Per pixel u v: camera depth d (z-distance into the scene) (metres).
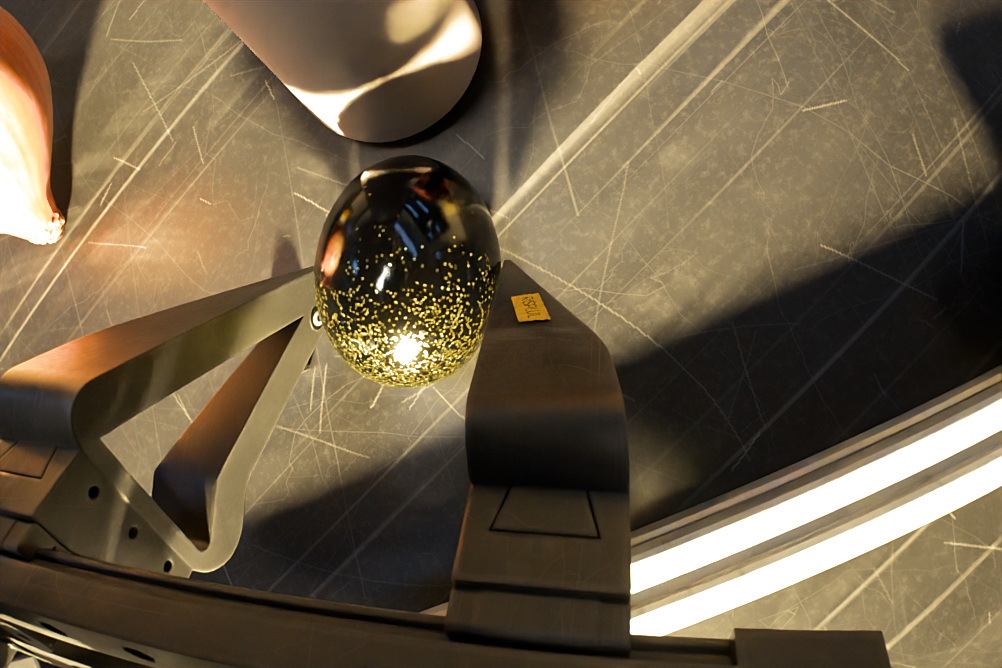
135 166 0.178
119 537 0.086
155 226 0.176
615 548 0.060
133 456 0.175
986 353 0.132
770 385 0.142
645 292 0.148
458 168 0.158
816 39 0.142
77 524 0.077
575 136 0.153
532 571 0.059
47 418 0.078
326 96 0.131
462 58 0.143
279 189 0.168
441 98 0.146
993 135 0.133
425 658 0.054
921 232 0.136
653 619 0.125
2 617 0.069
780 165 0.143
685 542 0.125
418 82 0.135
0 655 0.085
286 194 0.167
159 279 0.175
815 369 0.140
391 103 0.137
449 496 0.156
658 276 0.148
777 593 0.139
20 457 0.078
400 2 0.111
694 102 0.147
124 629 0.058
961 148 0.134
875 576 0.135
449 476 0.156
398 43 0.120
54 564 0.068
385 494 0.159
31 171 0.153
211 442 0.114
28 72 0.140
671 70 0.149
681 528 0.131
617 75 0.151
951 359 0.134
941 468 0.118
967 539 0.131
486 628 0.055
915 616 0.133
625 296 0.149
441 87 0.142
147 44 0.180
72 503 0.077
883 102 0.138
